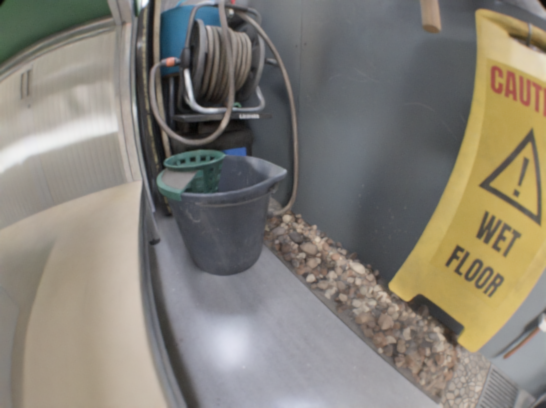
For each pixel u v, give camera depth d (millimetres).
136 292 177
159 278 468
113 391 76
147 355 119
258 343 342
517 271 128
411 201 378
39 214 288
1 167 215
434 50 204
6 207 276
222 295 445
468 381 157
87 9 118
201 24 376
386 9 228
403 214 404
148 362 113
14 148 249
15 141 243
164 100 940
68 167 466
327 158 569
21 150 281
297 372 286
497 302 158
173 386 124
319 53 448
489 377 126
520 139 104
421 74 257
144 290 200
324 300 434
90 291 160
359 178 492
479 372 158
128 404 72
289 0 423
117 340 121
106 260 209
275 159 805
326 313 406
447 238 258
